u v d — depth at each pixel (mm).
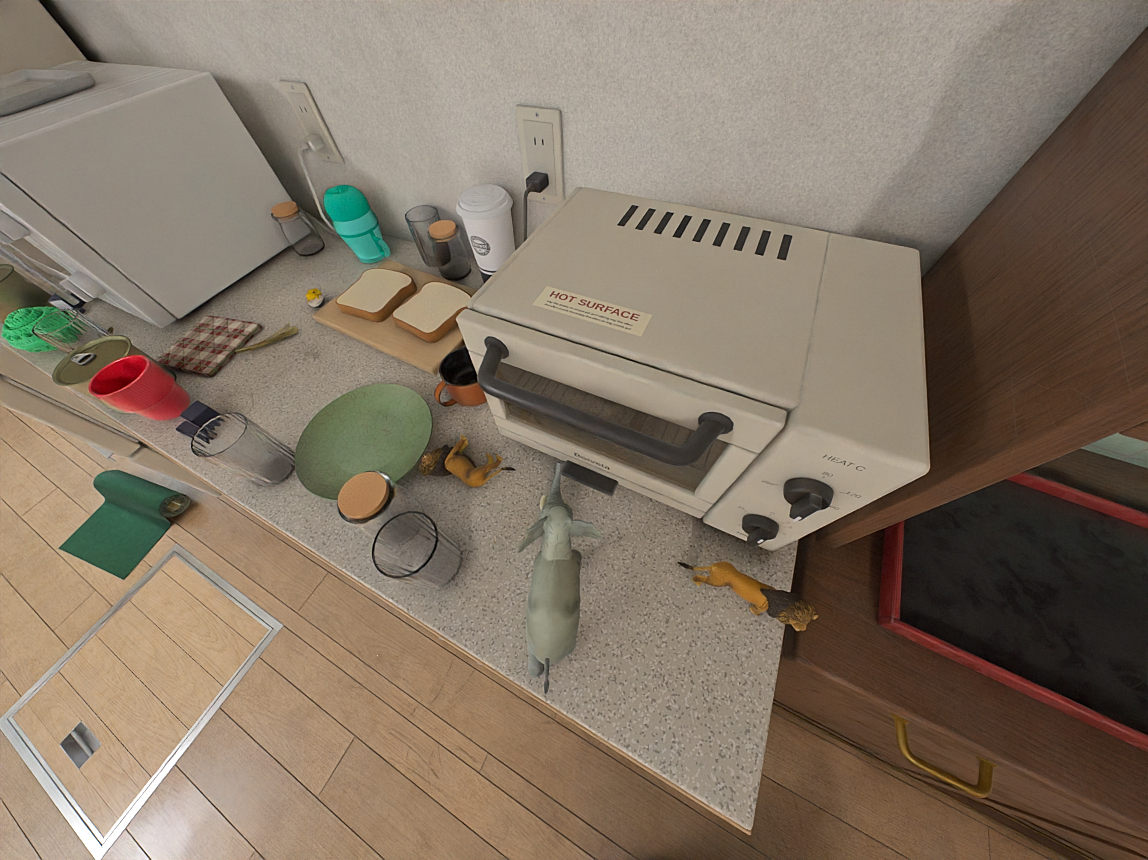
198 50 672
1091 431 210
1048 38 283
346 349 638
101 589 1304
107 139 536
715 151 442
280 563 1326
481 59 477
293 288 747
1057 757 331
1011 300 290
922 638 370
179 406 557
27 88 615
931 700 360
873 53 329
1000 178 353
